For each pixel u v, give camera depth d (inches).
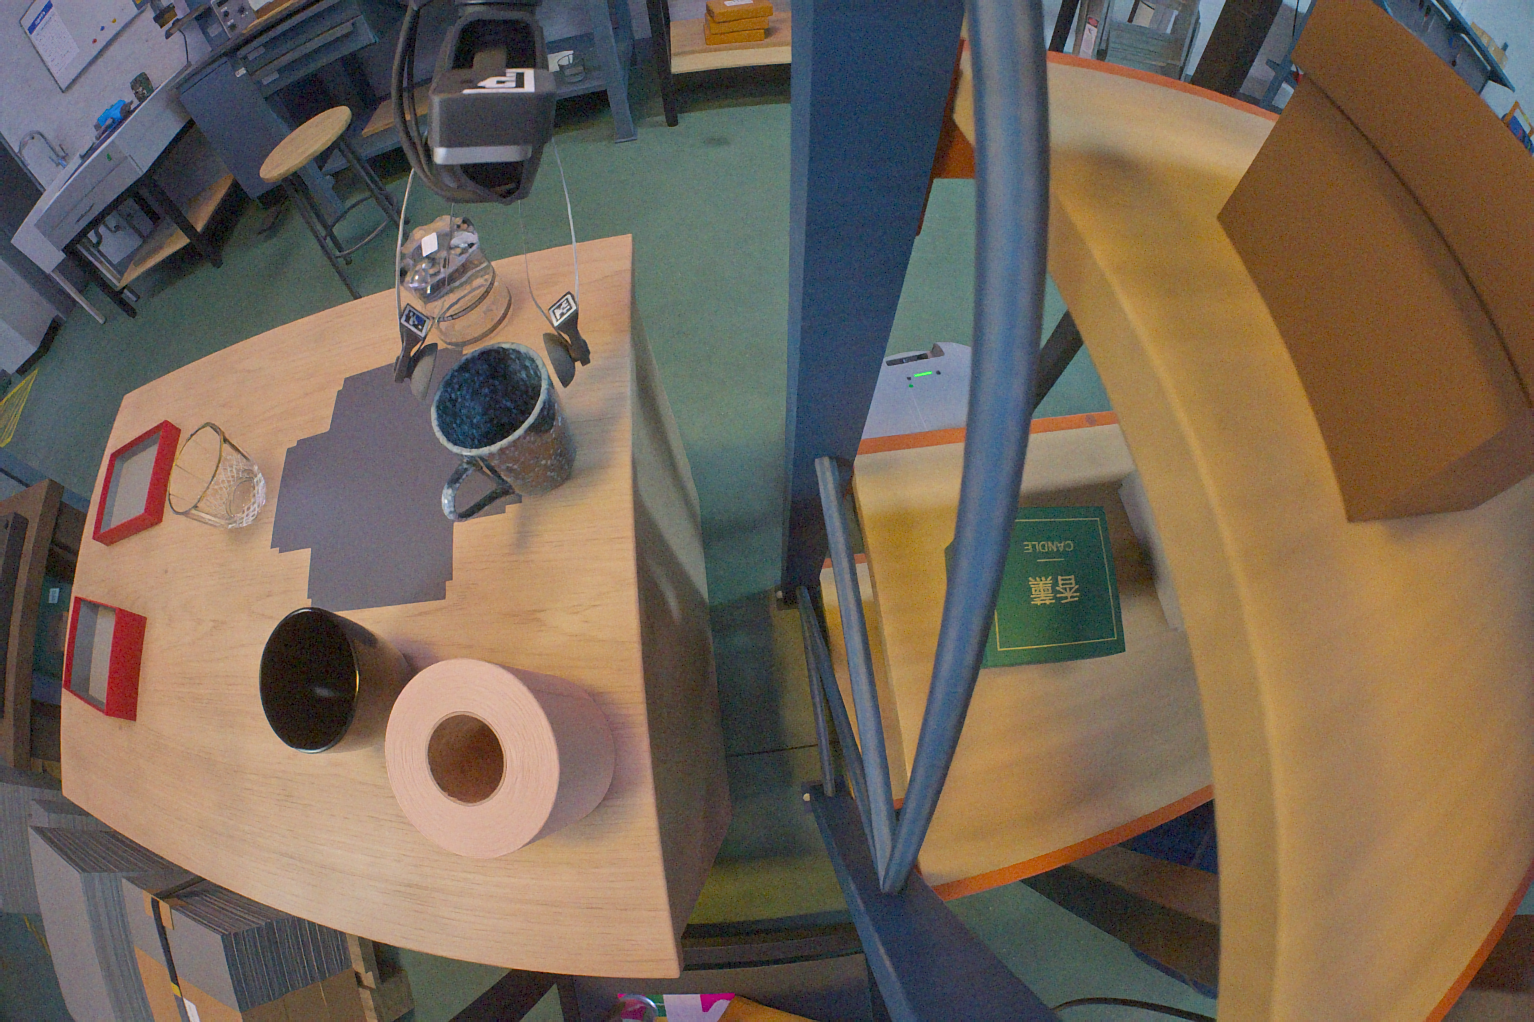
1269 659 2.87
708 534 40.61
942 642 6.50
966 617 5.95
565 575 14.67
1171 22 61.58
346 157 40.71
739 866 31.01
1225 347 4.01
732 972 22.33
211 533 15.47
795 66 6.84
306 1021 15.48
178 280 62.92
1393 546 3.08
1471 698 2.21
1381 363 2.74
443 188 9.00
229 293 58.08
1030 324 4.19
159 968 10.98
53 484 16.01
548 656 13.76
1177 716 14.48
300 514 15.67
